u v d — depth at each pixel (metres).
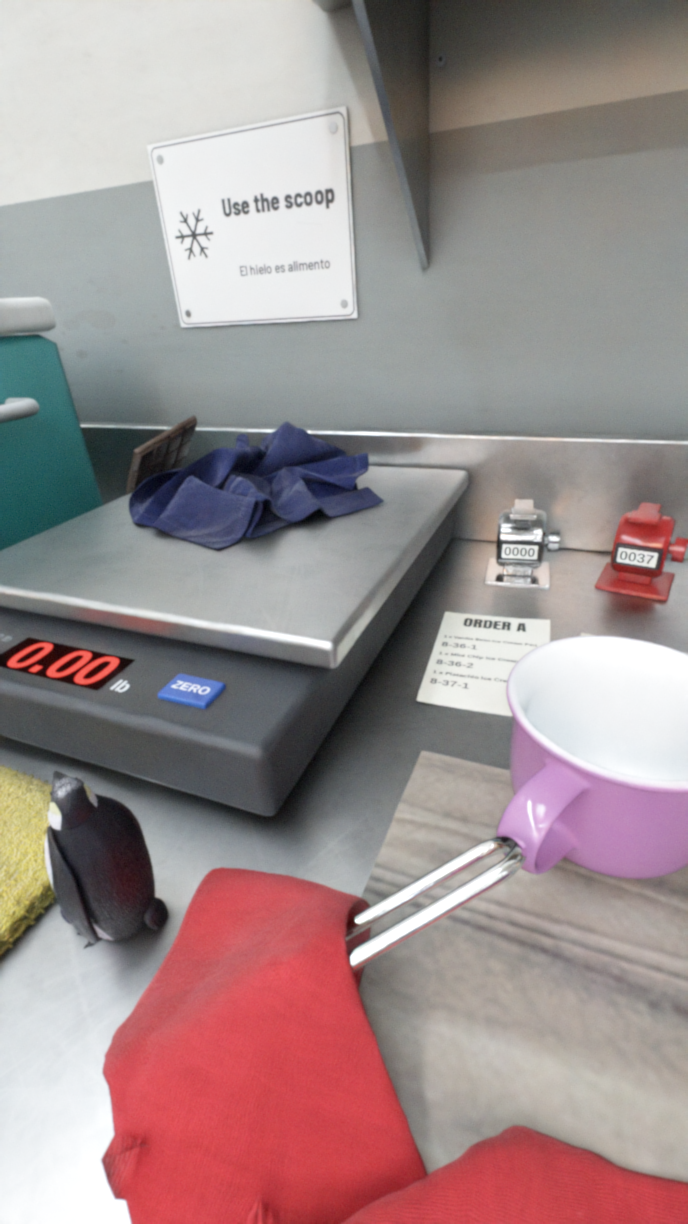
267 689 0.271
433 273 0.481
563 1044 0.179
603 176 0.410
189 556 0.364
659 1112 0.163
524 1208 0.141
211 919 0.213
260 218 0.510
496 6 0.389
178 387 0.629
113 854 0.195
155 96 0.496
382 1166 0.150
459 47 0.406
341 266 0.503
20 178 0.581
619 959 0.200
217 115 0.485
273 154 0.481
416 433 0.514
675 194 0.400
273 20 0.439
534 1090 0.169
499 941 0.208
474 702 0.330
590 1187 0.147
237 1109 0.145
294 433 0.492
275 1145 0.144
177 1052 0.151
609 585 0.438
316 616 0.286
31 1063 0.184
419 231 0.445
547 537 0.447
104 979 0.206
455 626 0.405
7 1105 0.175
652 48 0.371
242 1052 0.150
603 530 0.491
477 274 0.469
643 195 0.407
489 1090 0.170
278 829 0.260
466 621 0.410
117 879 0.197
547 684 0.253
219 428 0.590
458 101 0.421
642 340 0.448
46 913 0.230
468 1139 0.160
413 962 0.203
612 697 0.262
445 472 0.496
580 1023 0.183
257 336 0.566
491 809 0.261
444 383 0.520
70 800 0.185
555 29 0.383
